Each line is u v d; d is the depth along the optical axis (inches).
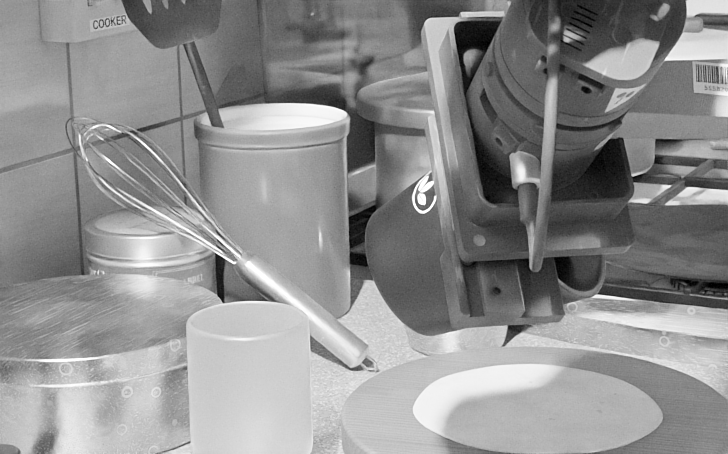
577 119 20.99
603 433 33.60
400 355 43.99
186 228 42.46
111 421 36.22
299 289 42.58
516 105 21.34
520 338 45.30
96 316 38.43
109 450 36.37
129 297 40.05
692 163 68.28
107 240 43.27
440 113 23.46
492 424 34.24
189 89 52.12
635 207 59.84
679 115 22.40
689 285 48.14
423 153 52.50
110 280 41.76
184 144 52.18
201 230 42.42
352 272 56.20
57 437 36.09
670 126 22.70
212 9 44.19
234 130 44.98
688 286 48.03
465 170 22.75
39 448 36.20
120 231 43.65
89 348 36.15
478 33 23.81
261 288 42.37
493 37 23.99
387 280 26.47
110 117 48.27
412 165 52.90
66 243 46.89
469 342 43.24
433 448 33.15
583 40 19.54
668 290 48.20
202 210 42.53
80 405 35.93
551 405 35.34
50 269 46.32
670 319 45.62
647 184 69.69
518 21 20.35
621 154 22.93
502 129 21.78
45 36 44.66
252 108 49.15
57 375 35.64
